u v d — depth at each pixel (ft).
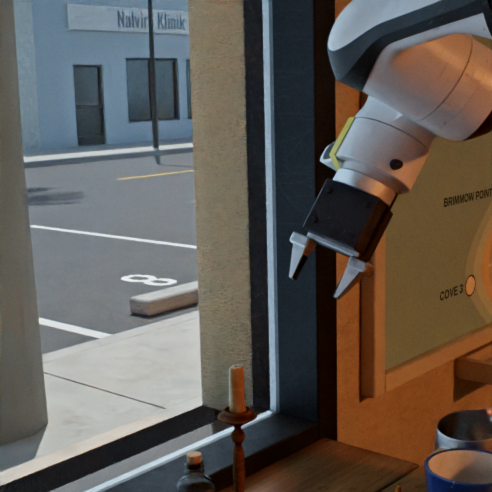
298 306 3.934
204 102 4.303
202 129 4.339
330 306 3.939
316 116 3.721
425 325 4.561
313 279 3.856
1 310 11.623
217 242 4.392
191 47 4.302
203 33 4.239
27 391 11.991
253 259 4.061
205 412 4.538
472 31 2.338
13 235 11.632
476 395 5.175
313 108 3.716
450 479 3.007
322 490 3.480
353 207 3.044
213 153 4.317
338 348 4.056
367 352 4.163
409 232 4.346
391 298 4.284
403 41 2.551
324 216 3.078
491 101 2.761
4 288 11.620
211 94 4.266
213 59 4.224
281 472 3.652
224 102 4.221
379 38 2.592
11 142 11.556
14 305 11.739
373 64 2.687
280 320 4.013
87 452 4.069
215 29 4.187
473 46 2.765
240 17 4.079
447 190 4.587
